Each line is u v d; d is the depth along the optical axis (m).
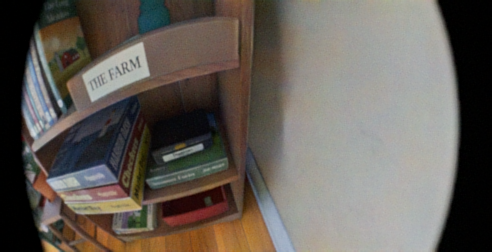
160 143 0.316
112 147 0.198
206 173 0.364
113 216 0.395
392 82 0.087
